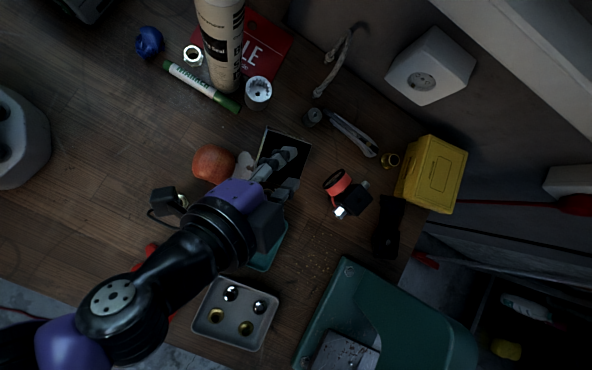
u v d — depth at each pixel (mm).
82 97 364
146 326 139
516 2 216
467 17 235
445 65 310
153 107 386
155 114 386
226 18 231
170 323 384
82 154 362
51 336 120
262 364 416
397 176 487
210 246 179
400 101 479
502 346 1418
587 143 357
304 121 433
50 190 351
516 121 385
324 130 453
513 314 1521
